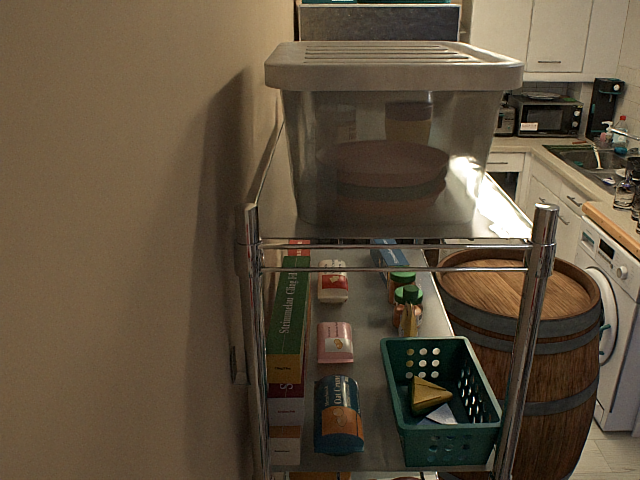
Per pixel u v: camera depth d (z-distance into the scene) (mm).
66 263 240
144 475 341
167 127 394
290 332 795
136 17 327
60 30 232
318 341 970
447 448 778
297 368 756
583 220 2712
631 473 2310
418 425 712
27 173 208
